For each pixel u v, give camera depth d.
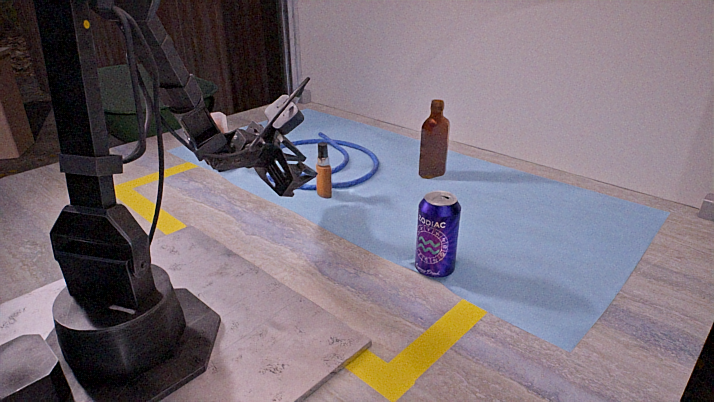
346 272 0.733
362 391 0.538
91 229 0.499
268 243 0.807
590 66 0.935
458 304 0.665
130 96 2.829
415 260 0.725
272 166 0.822
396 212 0.893
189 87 0.613
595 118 0.963
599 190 0.964
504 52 1.043
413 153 1.142
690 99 0.844
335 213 0.893
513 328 0.623
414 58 1.206
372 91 1.340
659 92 0.872
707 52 0.804
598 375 0.554
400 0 1.175
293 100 0.745
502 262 0.750
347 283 0.710
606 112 0.945
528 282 0.705
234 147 0.755
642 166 0.934
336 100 1.450
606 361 0.572
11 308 0.656
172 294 0.567
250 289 0.686
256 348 0.585
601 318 0.638
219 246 0.785
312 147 1.184
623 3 0.862
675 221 0.855
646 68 0.872
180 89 0.606
